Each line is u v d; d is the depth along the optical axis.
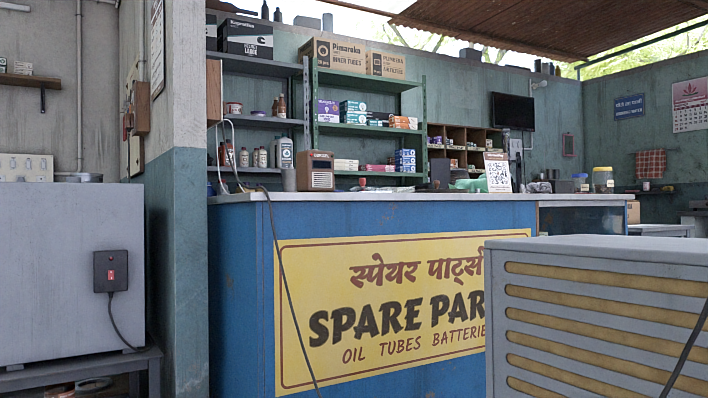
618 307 0.807
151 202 1.878
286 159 3.206
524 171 4.699
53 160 2.785
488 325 1.045
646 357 0.765
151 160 1.881
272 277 1.318
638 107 4.744
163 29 1.601
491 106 4.565
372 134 3.830
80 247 1.422
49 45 2.788
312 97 3.230
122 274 1.445
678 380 0.729
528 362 0.965
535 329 0.945
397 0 3.753
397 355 1.519
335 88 3.726
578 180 5.196
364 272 1.465
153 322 1.847
